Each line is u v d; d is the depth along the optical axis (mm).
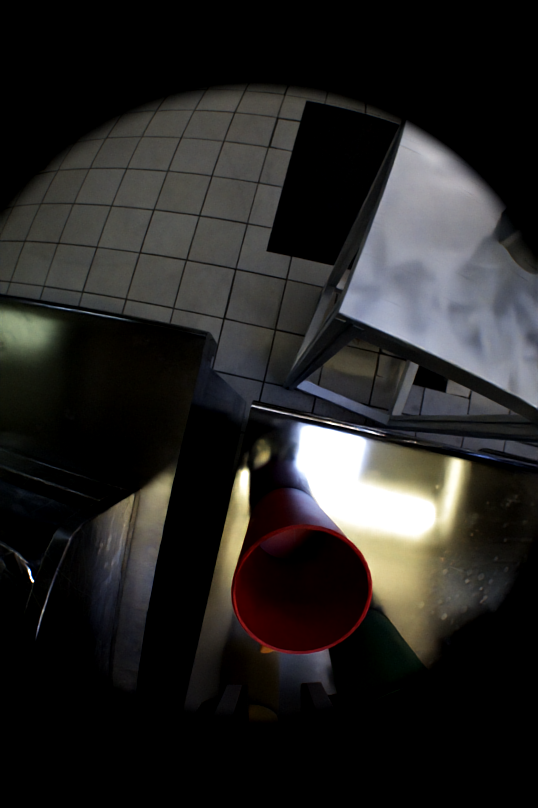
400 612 221
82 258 1180
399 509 225
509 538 221
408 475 226
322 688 73
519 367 301
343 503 227
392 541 225
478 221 310
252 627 136
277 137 1184
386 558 224
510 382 301
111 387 236
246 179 1176
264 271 1155
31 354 239
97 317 239
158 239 1174
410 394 1118
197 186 1181
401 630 220
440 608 220
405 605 222
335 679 176
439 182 313
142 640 226
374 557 224
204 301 1156
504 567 220
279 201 1167
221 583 227
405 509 225
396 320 307
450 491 225
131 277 1170
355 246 746
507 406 344
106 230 1184
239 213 1169
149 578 228
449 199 312
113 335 238
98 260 1178
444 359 305
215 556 1076
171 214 1177
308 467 229
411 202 313
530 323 303
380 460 227
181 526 306
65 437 235
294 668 222
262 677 222
